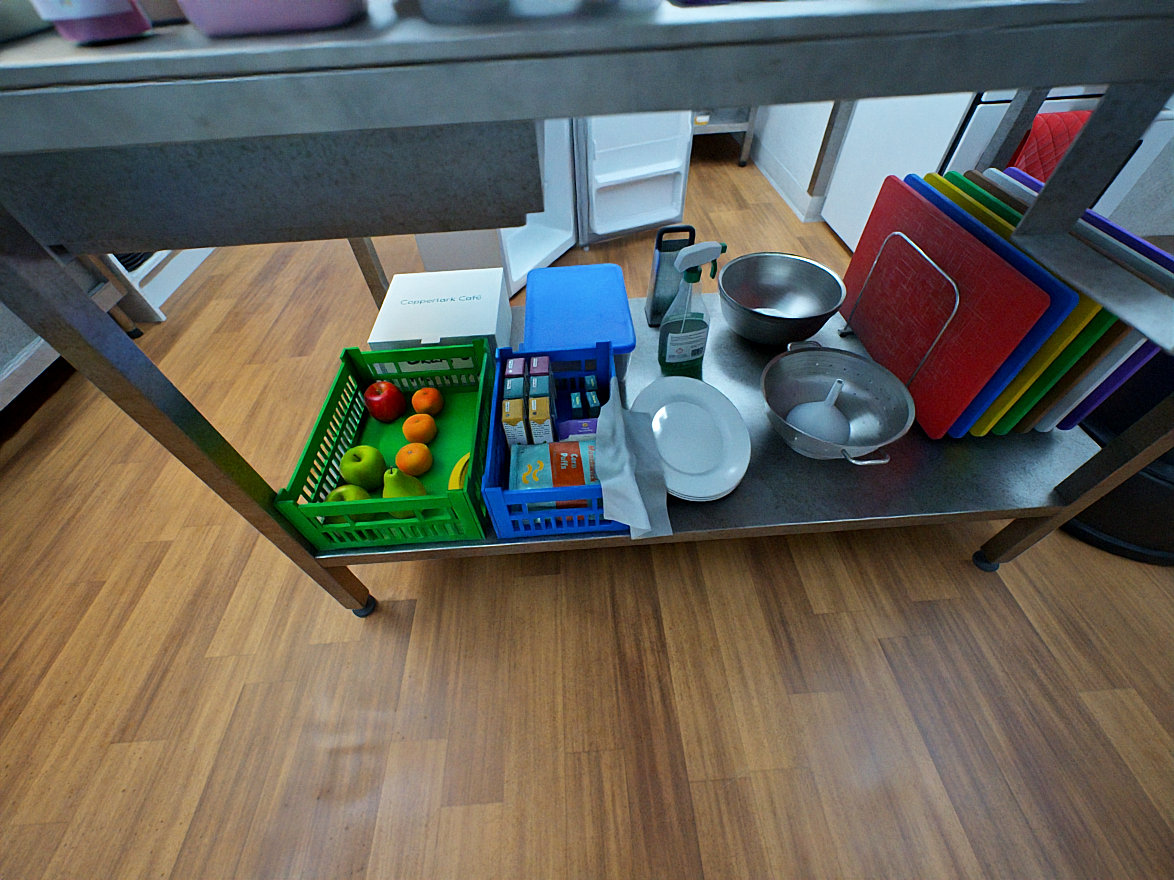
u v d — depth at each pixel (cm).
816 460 86.1
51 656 92.8
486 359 89.0
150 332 165.4
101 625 96.5
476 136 39.9
